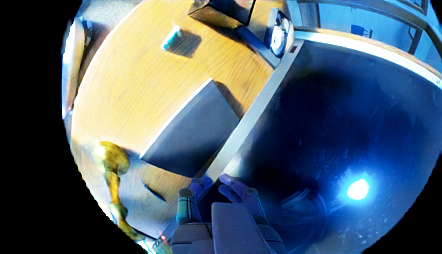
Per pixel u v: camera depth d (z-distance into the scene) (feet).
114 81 0.313
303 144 0.562
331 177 0.408
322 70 0.774
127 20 0.283
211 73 0.799
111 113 0.310
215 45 0.754
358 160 0.392
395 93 0.443
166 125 0.586
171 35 0.483
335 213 0.277
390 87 0.482
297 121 0.647
